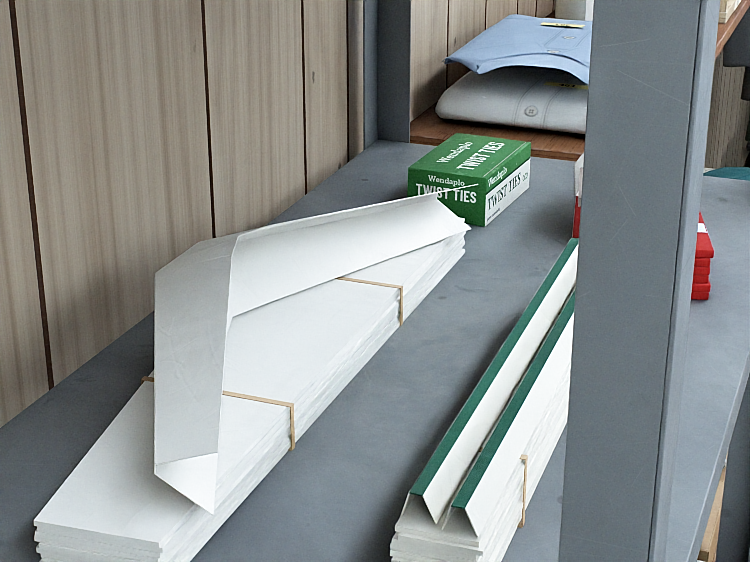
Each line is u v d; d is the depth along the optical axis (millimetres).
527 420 694
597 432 480
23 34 784
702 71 426
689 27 417
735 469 1314
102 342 917
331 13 1213
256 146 1104
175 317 766
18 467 745
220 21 1013
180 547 646
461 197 1094
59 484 728
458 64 1598
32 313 833
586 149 444
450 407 810
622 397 472
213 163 1035
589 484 489
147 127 933
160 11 928
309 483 730
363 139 1291
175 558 643
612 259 454
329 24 1212
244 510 705
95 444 712
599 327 465
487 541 614
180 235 1001
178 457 639
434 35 1498
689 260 465
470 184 1086
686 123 429
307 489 724
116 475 683
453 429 667
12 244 803
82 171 864
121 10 881
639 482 482
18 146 795
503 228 1092
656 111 431
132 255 938
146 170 940
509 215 1120
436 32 1503
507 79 1487
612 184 445
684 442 771
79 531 639
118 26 880
